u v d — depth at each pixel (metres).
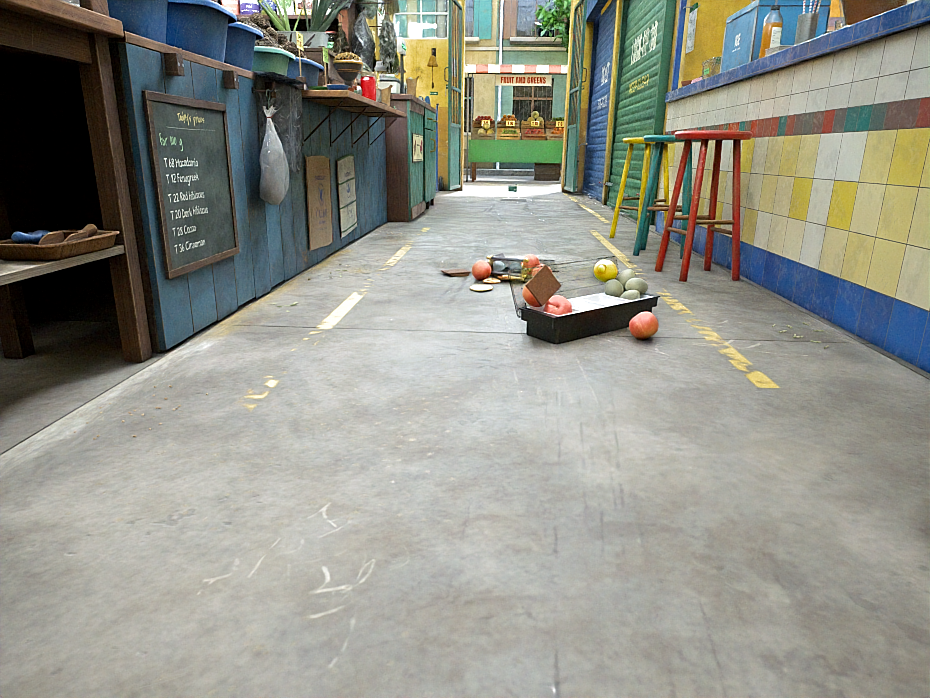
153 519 0.934
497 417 1.309
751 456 1.154
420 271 2.893
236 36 2.187
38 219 2.541
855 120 1.982
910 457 1.158
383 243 3.755
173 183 1.680
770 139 2.612
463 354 1.714
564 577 0.818
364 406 1.357
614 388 1.480
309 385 1.474
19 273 1.197
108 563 0.834
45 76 1.840
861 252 1.927
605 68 7.430
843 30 2.024
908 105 1.724
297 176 2.709
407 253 3.399
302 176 2.777
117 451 1.142
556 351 1.751
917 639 0.720
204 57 1.842
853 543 0.898
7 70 1.700
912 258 1.688
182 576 0.810
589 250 3.587
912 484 1.062
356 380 1.510
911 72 1.715
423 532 0.911
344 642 0.705
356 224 3.793
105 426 1.243
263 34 2.512
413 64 8.496
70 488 1.016
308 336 1.861
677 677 0.664
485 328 1.970
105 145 1.457
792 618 0.751
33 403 1.350
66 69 1.927
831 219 2.109
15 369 1.554
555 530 0.920
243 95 2.127
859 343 1.874
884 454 1.168
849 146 2.012
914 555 0.873
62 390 1.424
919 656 0.696
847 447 1.195
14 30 1.180
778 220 2.513
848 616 0.755
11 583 0.793
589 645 0.705
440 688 0.646
